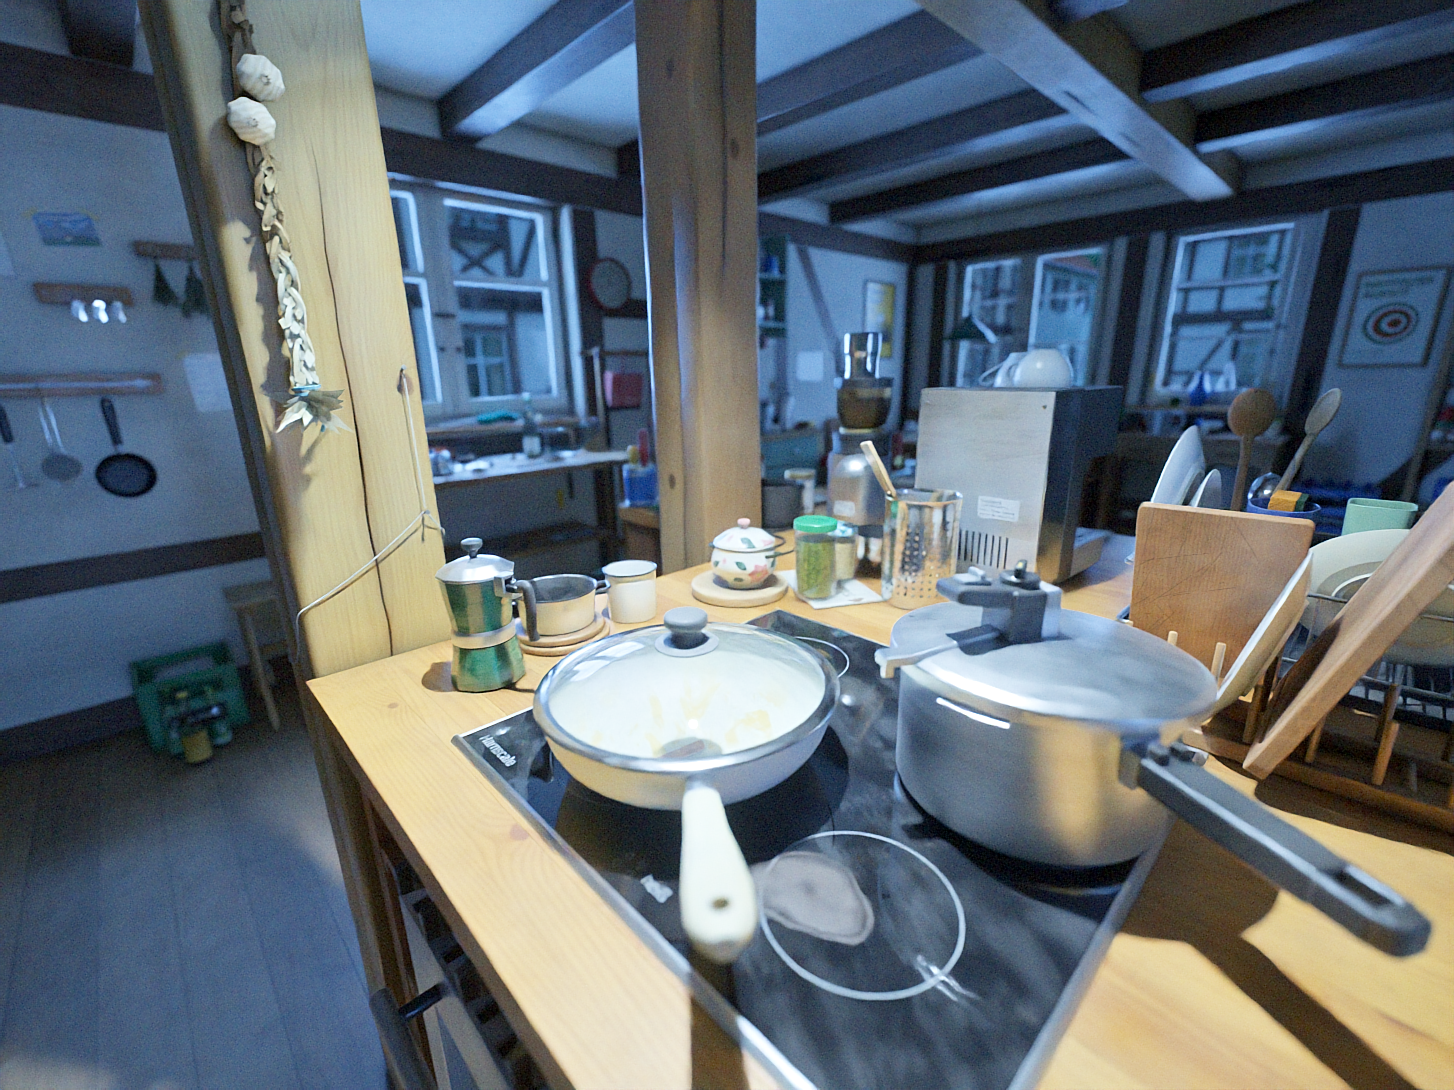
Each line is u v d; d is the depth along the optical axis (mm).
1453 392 3435
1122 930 441
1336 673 503
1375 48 2421
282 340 745
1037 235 4742
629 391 3552
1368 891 327
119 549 2299
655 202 1223
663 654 588
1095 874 482
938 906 456
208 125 667
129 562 2323
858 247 4884
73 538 2212
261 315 727
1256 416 1005
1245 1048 364
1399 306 3507
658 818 551
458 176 2845
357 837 912
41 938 1508
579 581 976
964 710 472
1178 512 713
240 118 642
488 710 744
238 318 715
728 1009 385
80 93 2034
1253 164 3818
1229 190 3729
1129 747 442
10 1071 1219
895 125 3108
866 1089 342
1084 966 408
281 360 748
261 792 2023
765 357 4408
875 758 629
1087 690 452
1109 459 4433
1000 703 453
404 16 2079
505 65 2290
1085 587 1111
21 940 1504
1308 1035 371
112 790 2047
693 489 1318
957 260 5208
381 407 831
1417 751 601
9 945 1491
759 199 3884
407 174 2706
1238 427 1020
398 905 909
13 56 1929
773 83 2560
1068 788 457
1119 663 485
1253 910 455
